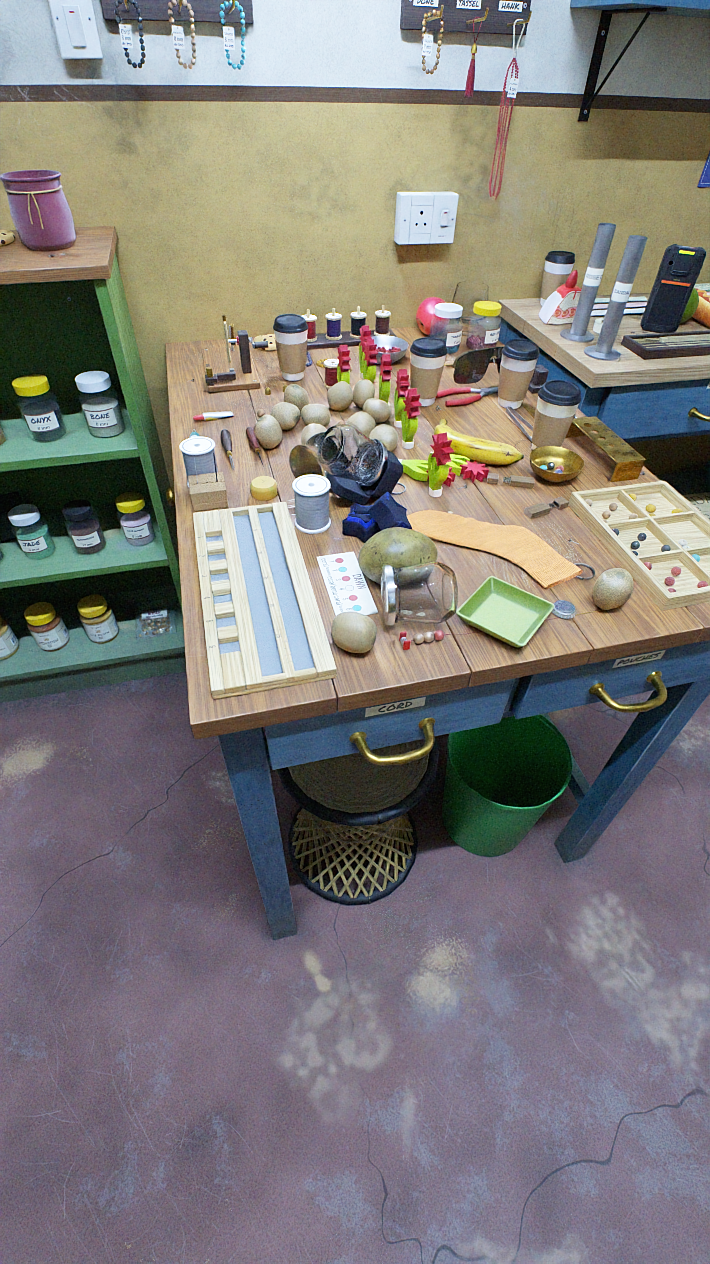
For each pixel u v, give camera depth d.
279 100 1.020
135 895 1.215
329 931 1.176
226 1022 1.061
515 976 1.126
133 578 1.671
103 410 1.113
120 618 1.619
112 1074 1.002
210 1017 1.066
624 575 0.661
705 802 1.398
